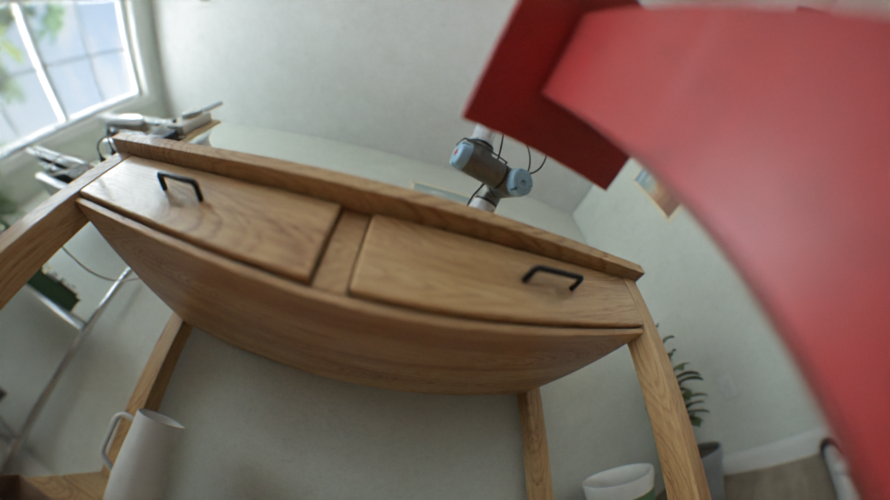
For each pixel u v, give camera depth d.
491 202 0.577
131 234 0.126
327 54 1.005
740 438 0.299
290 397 0.455
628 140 0.091
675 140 0.064
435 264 0.284
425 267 0.275
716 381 0.519
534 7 0.133
